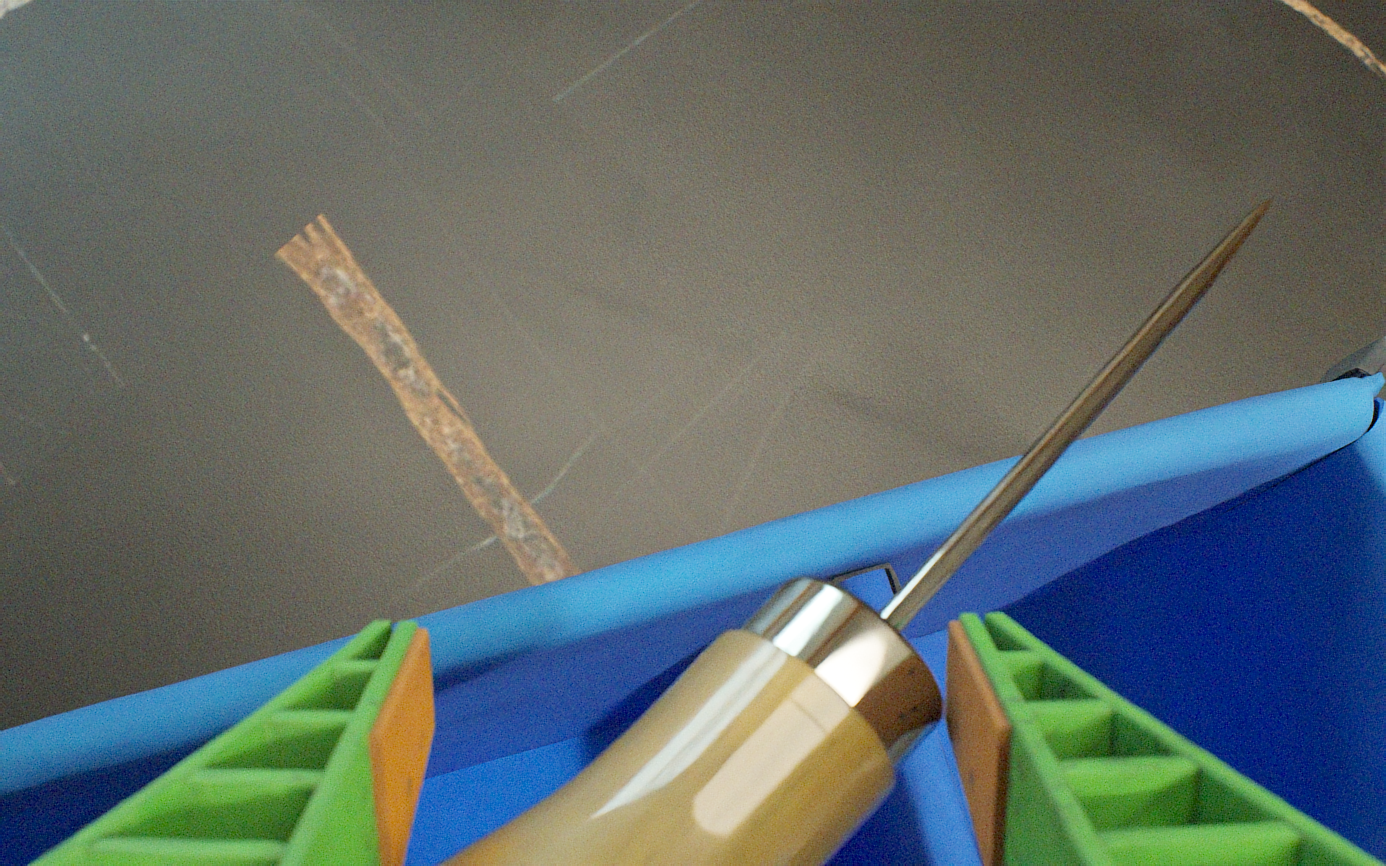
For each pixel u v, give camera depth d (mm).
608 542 378
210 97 393
